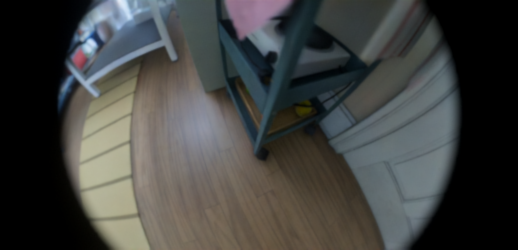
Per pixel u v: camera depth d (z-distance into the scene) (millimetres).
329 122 634
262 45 316
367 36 313
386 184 369
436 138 163
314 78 328
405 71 236
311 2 66
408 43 110
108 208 291
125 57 591
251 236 402
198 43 471
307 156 613
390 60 272
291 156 607
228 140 615
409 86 78
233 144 608
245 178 532
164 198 427
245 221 435
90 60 784
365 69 307
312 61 263
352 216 453
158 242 305
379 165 403
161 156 523
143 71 803
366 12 270
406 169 281
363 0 254
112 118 558
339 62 320
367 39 318
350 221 439
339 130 581
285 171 566
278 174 556
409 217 224
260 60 339
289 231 423
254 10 95
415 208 204
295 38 92
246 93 619
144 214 359
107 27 862
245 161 572
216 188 494
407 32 69
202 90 756
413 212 208
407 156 281
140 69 814
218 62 609
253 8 95
